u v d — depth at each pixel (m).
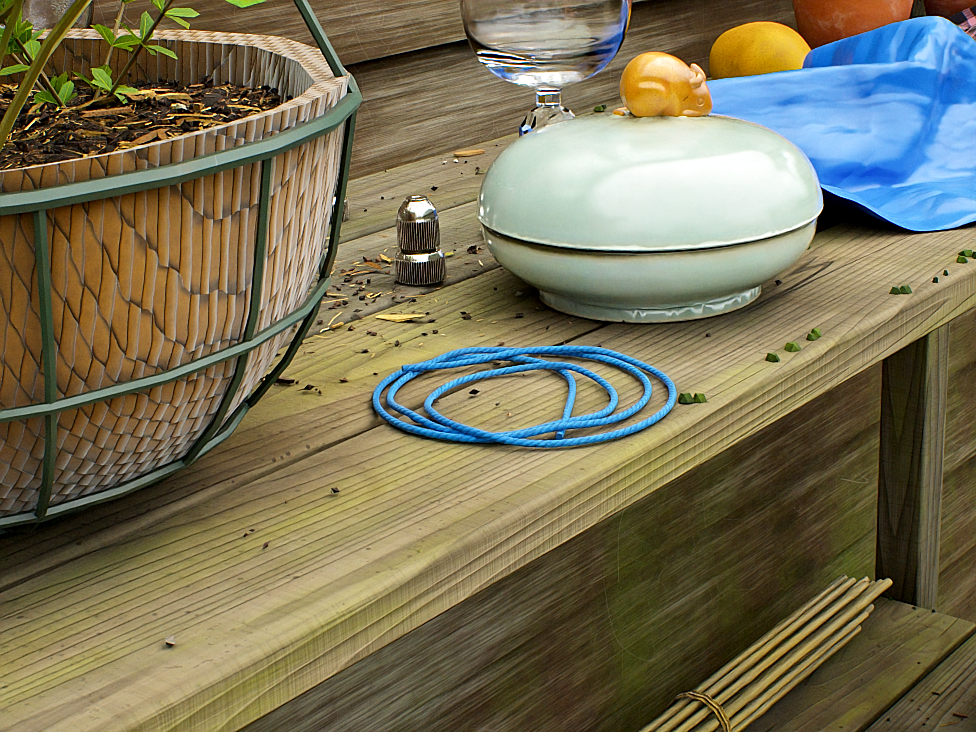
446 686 1.251
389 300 0.776
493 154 1.059
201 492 0.575
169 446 0.517
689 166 0.695
